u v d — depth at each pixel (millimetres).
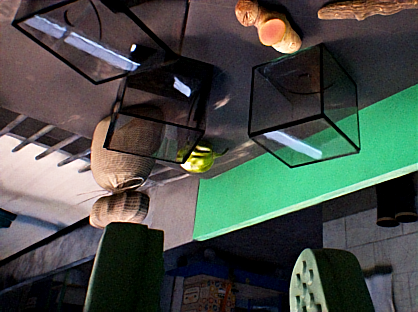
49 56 467
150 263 85
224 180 704
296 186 583
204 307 4282
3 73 494
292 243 4269
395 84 490
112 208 479
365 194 2966
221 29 425
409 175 2780
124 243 87
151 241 90
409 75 476
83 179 842
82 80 500
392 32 422
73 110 553
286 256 4648
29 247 1264
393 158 490
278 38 397
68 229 1102
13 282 1250
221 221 670
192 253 4656
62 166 797
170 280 887
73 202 942
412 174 2768
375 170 502
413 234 2615
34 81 504
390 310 2469
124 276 81
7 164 797
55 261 1085
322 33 426
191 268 4352
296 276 105
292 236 4093
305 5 397
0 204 965
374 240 2788
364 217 2905
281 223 3808
